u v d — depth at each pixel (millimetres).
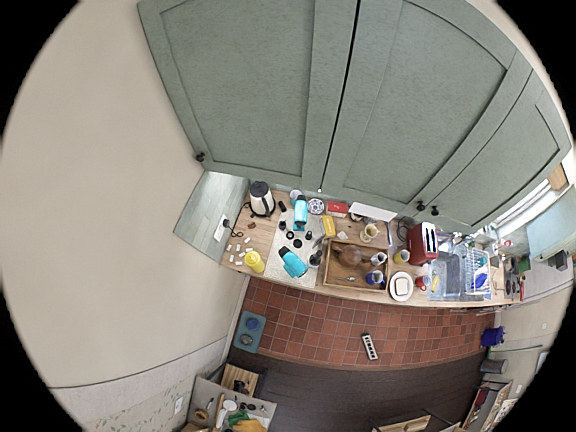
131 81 251
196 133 528
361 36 197
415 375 1245
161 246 545
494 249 925
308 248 1124
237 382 1202
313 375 1404
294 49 260
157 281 534
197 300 858
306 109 386
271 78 331
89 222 249
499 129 184
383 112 328
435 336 1450
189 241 713
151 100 344
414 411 948
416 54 186
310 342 1584
